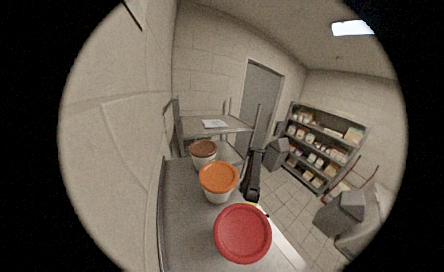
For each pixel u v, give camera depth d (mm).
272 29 749
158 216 157
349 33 307
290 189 1563
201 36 648
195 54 720
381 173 600
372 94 677
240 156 1004
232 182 211
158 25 198
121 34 65
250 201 377
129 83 127
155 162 260
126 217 73
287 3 357
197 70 808
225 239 106
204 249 134
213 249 137
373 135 746
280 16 523
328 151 1240
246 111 1454
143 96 199
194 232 165
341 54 661
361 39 303
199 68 806
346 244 427
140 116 185
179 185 279
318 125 1612
